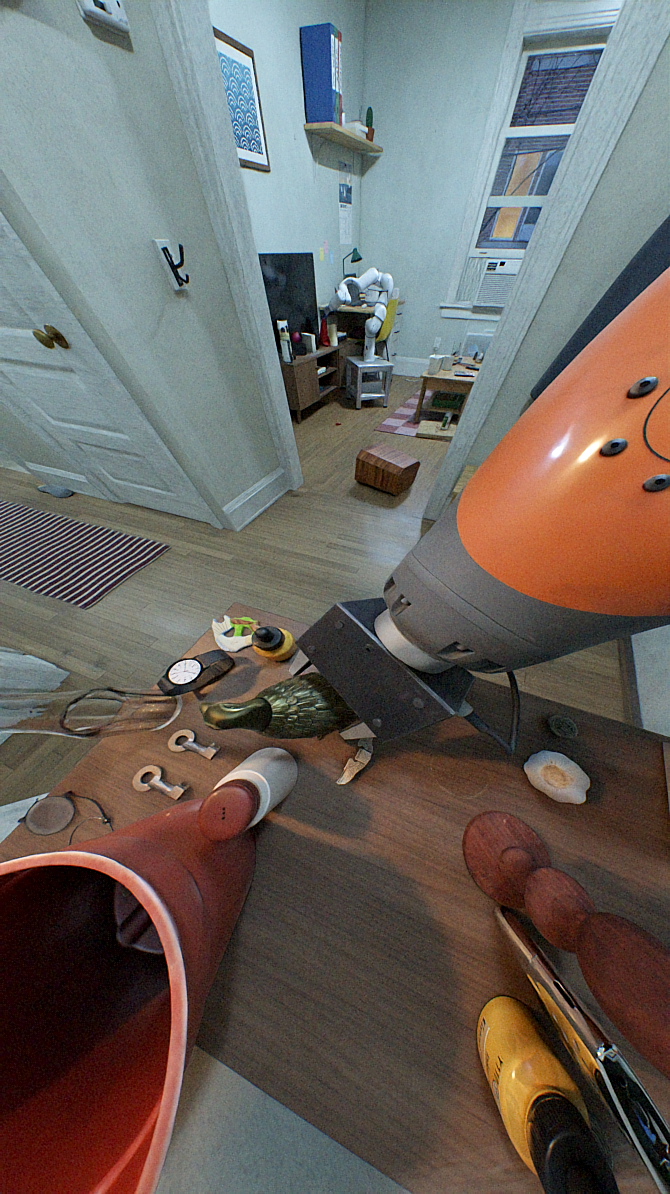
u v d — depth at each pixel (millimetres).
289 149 1761
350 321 3003
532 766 257
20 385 1077
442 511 1618
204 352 1007
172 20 594
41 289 695
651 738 294
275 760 245
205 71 659
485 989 193
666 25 463
